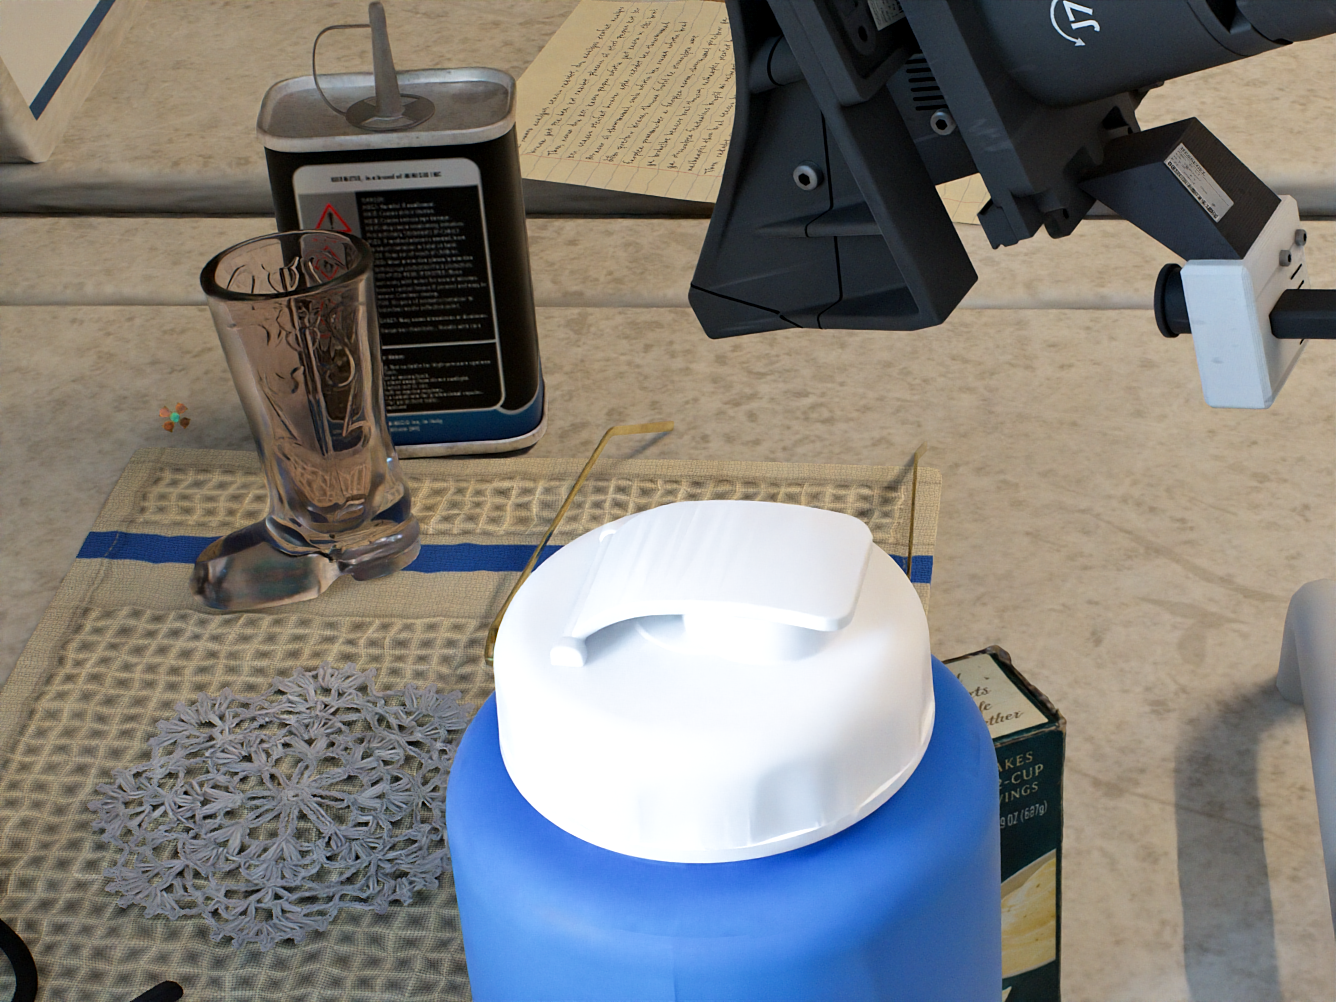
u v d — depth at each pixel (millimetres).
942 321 554
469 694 713
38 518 786
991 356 852
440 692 714
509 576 755
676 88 1009
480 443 803
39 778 687
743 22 535
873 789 375
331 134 755
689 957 366
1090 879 656
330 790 682
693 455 809
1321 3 510
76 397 840
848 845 377
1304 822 671
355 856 660
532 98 1004
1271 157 959
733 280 597
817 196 571
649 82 1013
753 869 373
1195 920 644
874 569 389
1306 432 815
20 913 647
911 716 377
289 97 778
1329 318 565
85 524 784
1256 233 571
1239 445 809
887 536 769
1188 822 672
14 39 965
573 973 373
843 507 781
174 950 636
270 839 667
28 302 895
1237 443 810
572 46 1040
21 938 640
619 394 837
